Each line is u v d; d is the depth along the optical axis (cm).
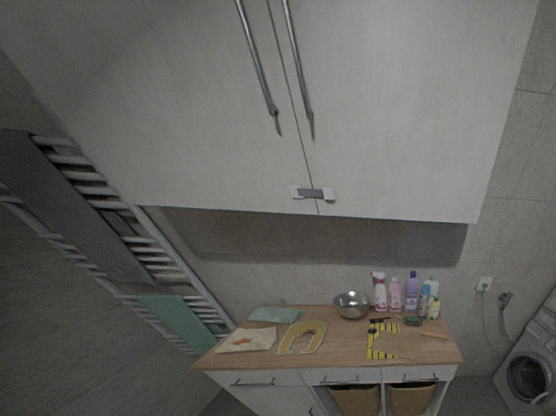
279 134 46.8
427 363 80.0
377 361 78.1
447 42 39.5
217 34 36.9
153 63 38.6
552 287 120.7
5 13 34.0
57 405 82.5
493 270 108.9
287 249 92.3
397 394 112.1
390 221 87.2
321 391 103.9
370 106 44.7
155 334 117.3
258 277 101.2
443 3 36.4
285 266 98.2
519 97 63.8
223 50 38.2
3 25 34.7
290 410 103.3
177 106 42.6
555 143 72.6
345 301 109.2
